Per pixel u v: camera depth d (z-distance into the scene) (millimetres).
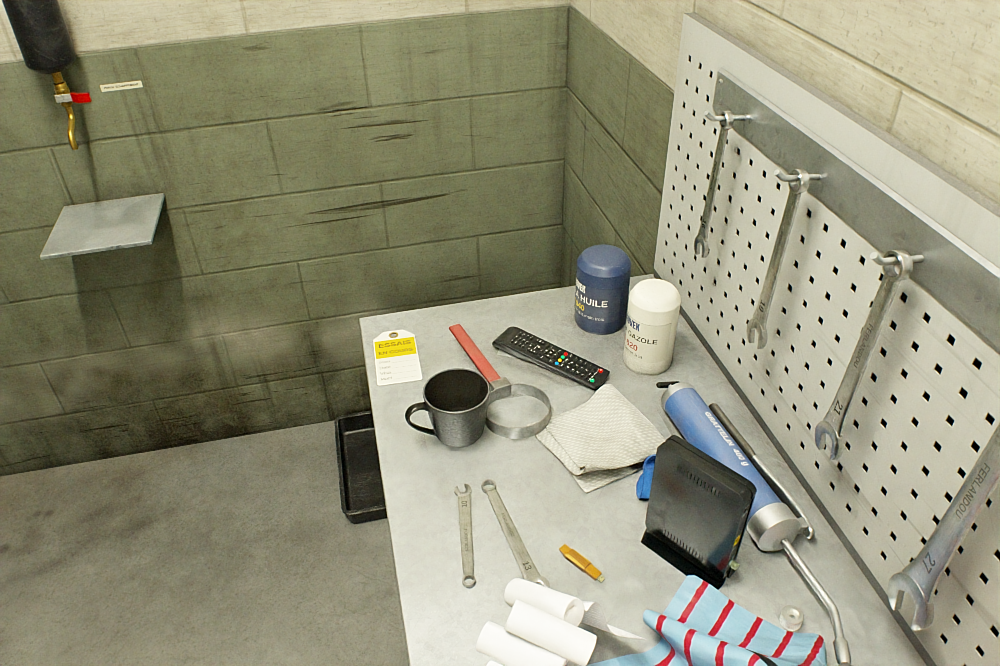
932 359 763
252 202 1901
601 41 1613
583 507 1040
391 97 1820
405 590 943
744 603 916
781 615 889
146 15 1588
